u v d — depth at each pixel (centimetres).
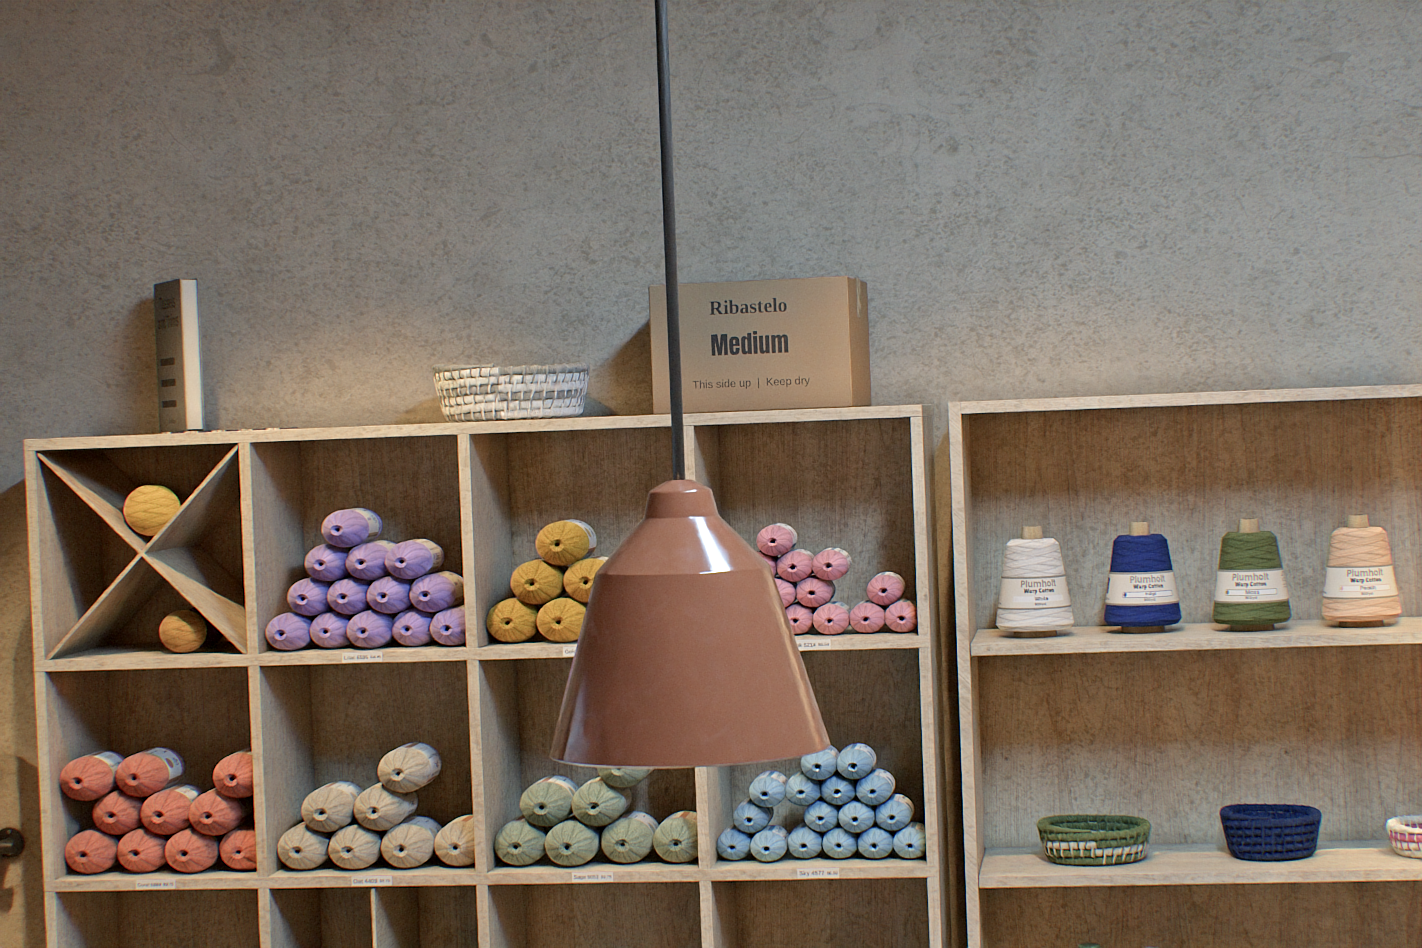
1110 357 458.7
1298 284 454.5
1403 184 451.9
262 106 475.6
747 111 465.1
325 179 474.6
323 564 447.7
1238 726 456.6
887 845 440.4
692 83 466.2
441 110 471.7
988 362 461.2
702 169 466.3
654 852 457.9
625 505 468.5
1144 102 456.8
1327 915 455.7
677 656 264.2
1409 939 454.1
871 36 462.1
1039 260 459.7
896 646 434.1
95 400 480.9
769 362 438.8
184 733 479.4
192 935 480.2
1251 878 429.2
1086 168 458.3
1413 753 453.2
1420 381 452.4
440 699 473.5
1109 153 457.7
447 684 473.3
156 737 480.0
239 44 475.8
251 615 447.2
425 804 474.3
